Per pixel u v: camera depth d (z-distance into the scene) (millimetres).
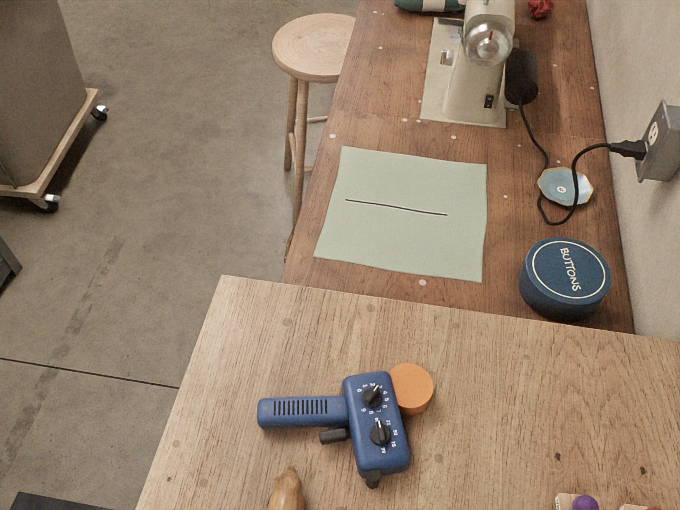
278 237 2083
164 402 1706
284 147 2367
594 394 762
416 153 1241
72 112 2241
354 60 1442
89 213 2148
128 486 1563
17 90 1884
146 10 2982
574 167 968
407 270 1055
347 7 3006
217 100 2547
